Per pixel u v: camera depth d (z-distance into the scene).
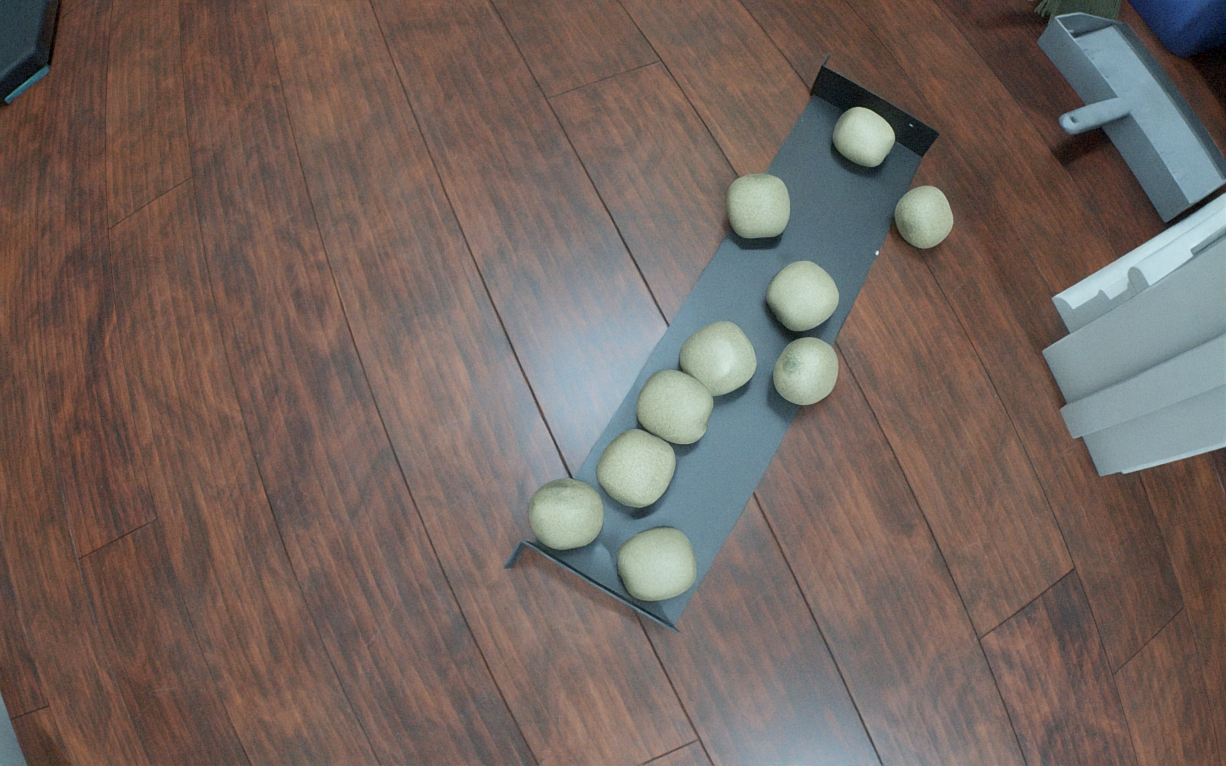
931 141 0.521
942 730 0.431
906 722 0.434
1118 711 0.429
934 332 0.507
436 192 0.528
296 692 0.431
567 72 0.560
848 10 0.591
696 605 0.455
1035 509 0.473
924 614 0.454
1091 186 0.551
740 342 0.457
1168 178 0.514
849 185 0.535
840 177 0.536
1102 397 0.435
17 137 0.556
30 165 0.544
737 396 0.489
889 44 0.581
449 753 0.425
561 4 0.582
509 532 0.465
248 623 0.442
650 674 0.443
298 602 0.448
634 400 0.486
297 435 0.478
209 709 0.422
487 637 0.447
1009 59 0.587
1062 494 0.476
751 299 0.507
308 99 0.554
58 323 0.497
